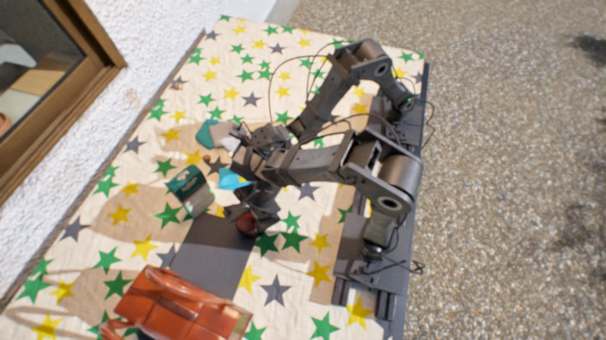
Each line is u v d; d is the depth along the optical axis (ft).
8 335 2.201
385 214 1.503
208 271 2.455
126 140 3.506
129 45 3.195
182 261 2.491
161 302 1.791
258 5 6.257
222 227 2.650
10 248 2.508
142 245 2.565
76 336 2.208
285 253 2.559
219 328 1.771
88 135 2.980
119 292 2.369
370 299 2.387
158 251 2.542
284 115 3.349
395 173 1.283
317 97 2.204
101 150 3.187
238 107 3.394
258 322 2.284
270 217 2.279
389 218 1.540
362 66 1.908
